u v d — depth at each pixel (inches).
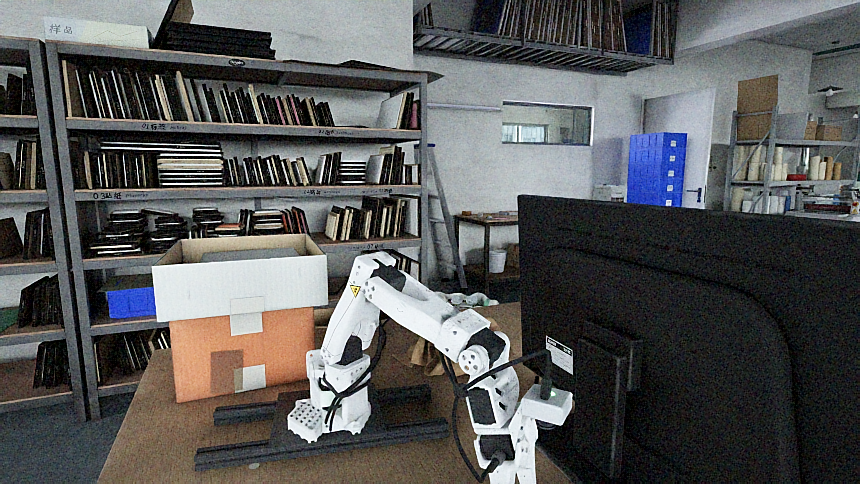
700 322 17.03
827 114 391.23
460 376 32.17
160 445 24.09
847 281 13.37
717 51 254.87
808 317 14.46
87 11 105.57
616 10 189.31
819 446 14.63
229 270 27.39
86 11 105.50
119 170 90.67
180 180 93.92
